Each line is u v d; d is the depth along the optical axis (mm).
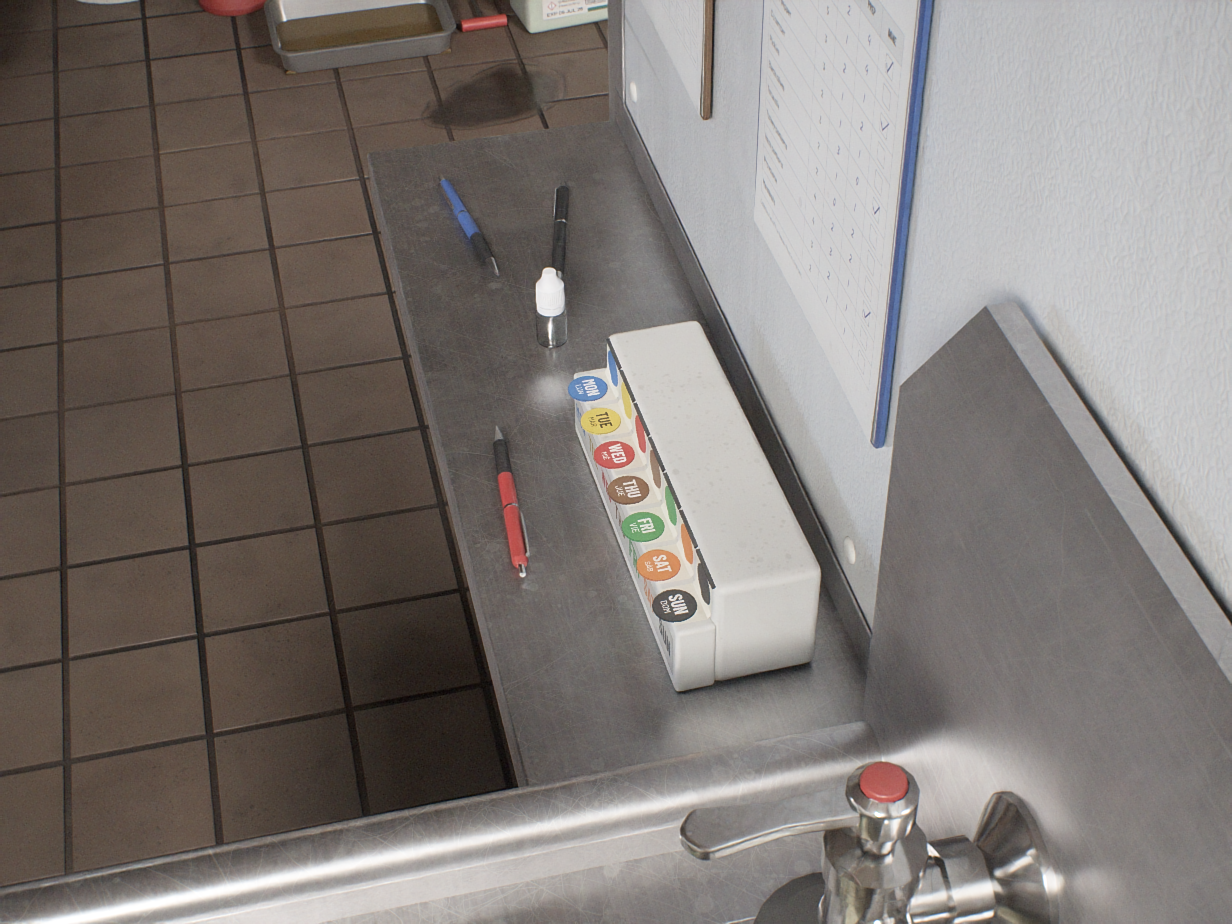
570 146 1502
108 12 3368
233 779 2037
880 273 913
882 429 958
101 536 2330
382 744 2071
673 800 846
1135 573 628
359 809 2004
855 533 1058
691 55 1220
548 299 1275
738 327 1250
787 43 1004
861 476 1029
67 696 2135
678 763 857
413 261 1384
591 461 1191
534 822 836
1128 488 652
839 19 911
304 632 2200
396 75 3183
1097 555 643
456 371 1285
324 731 2086
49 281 2749
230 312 2680
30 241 2825
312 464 2427
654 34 1356
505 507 1167
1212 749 579
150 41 3285
